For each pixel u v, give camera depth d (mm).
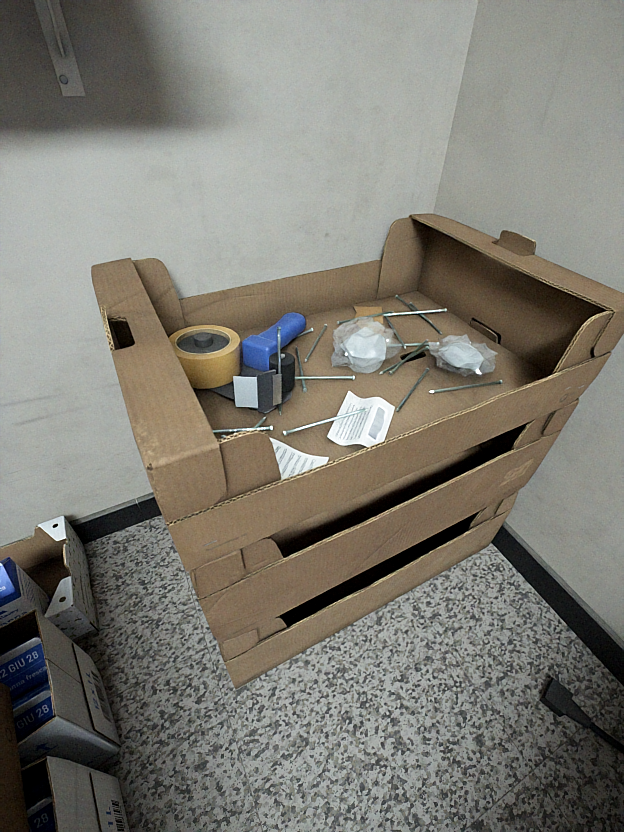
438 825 576
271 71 524
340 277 740
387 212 737
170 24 453
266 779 609
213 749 633
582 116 515
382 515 522
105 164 504
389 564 863
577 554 726
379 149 656
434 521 631
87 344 632
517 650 748
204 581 419
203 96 508
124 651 732
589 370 542
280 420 548
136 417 321
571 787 609
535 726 664
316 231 695
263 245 666
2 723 435
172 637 751
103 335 635
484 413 472
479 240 637
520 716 673
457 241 713
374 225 741
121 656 726
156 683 697
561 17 502
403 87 613
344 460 392
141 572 842
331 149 621
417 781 611
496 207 661
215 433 527
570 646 754
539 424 602
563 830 575
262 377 507
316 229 692
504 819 582
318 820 578
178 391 346
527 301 627
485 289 691
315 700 684
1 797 378
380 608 798
